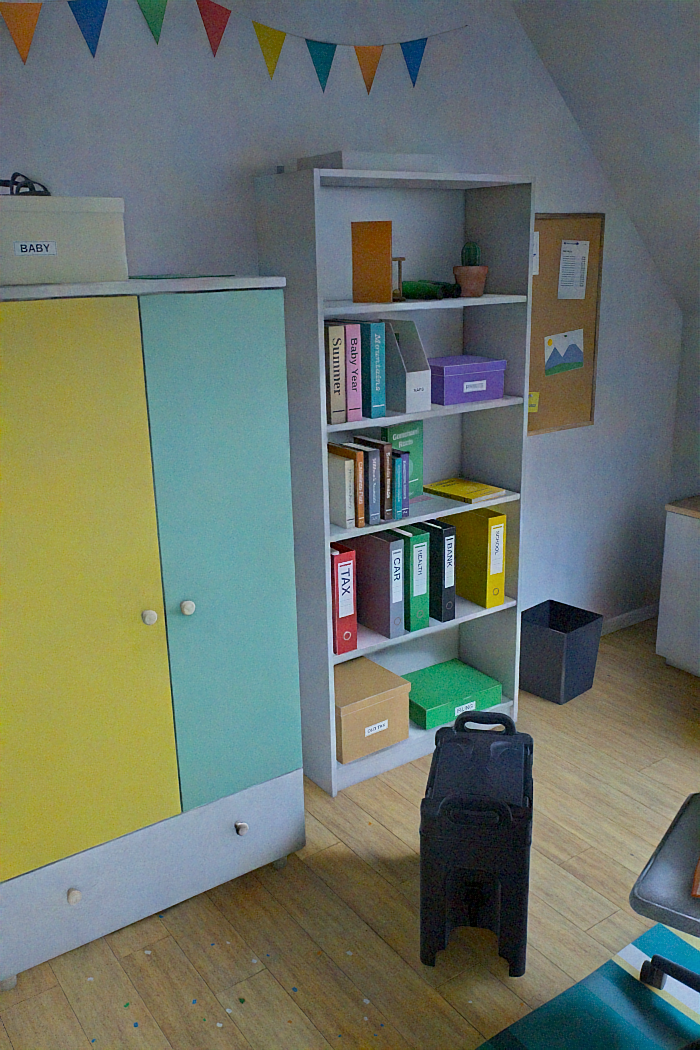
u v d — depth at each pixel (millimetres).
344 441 2951
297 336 2543
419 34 2810
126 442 1949
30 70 2212
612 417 3731
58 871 2085
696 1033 1971
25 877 2041
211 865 2332
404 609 2913
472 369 2847
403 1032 1998
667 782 2902
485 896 2207
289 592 2281
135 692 2096
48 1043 1990
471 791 2111
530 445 3493
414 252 2943
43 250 1890
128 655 2064
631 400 3776
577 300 3447
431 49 2847
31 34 2191
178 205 2496
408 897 2413
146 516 2014
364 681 2981
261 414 2123
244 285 2024
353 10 2666
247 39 2503
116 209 1961
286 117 2620
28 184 2046
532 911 2352
